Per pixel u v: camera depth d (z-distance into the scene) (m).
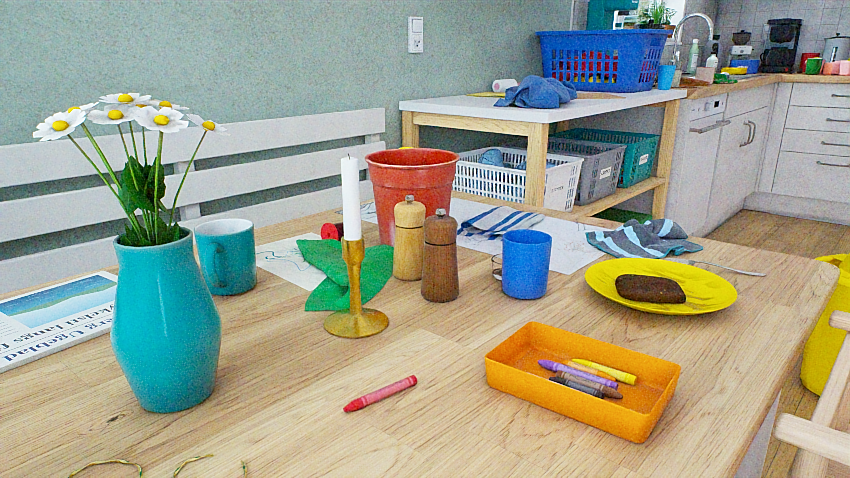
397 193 0.966
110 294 0.830
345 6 1.790
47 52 1.236
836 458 0.560
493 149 2.161
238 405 0.585
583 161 2.103
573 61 2.449
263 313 0.786
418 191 0.961
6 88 1.197
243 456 0.513
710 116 2.906
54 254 1.271
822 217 3.801
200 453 0.517
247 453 0.516
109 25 1.313
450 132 2.303
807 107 3.658
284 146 1.657
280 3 1.621
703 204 3.143
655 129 2.693
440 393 0.604
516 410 0.576
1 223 1.187
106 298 0.817
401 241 0.877
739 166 3.510
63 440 0.535
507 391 0.599
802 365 1.968
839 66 3.606
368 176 1.981
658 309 0.788
